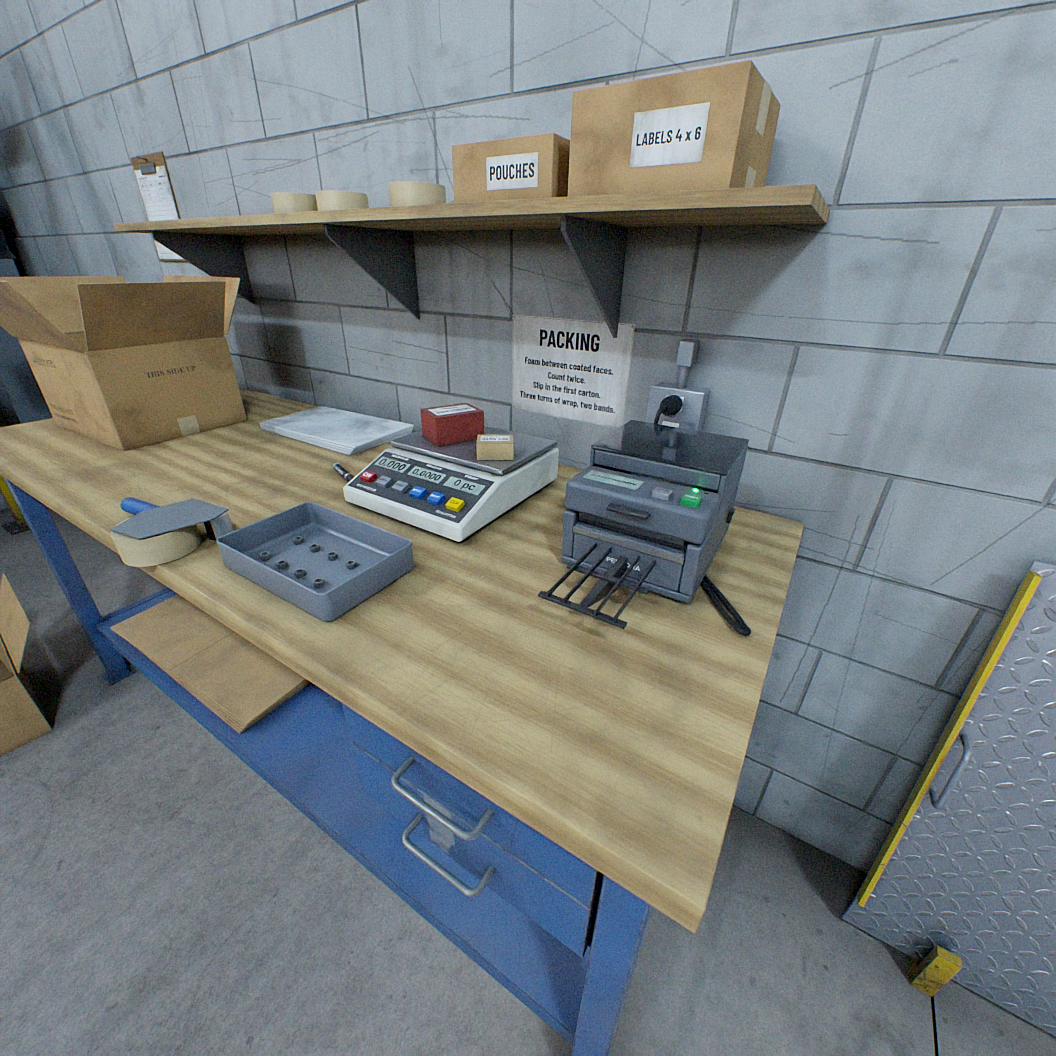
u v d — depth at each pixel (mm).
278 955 1036
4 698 1397
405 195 913
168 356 1236
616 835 412
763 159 701
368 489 920
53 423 1397
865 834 1158
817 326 819
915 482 831
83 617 1571
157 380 1229
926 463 812
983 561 822
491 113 966
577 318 1039
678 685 562
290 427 1326
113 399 1160
